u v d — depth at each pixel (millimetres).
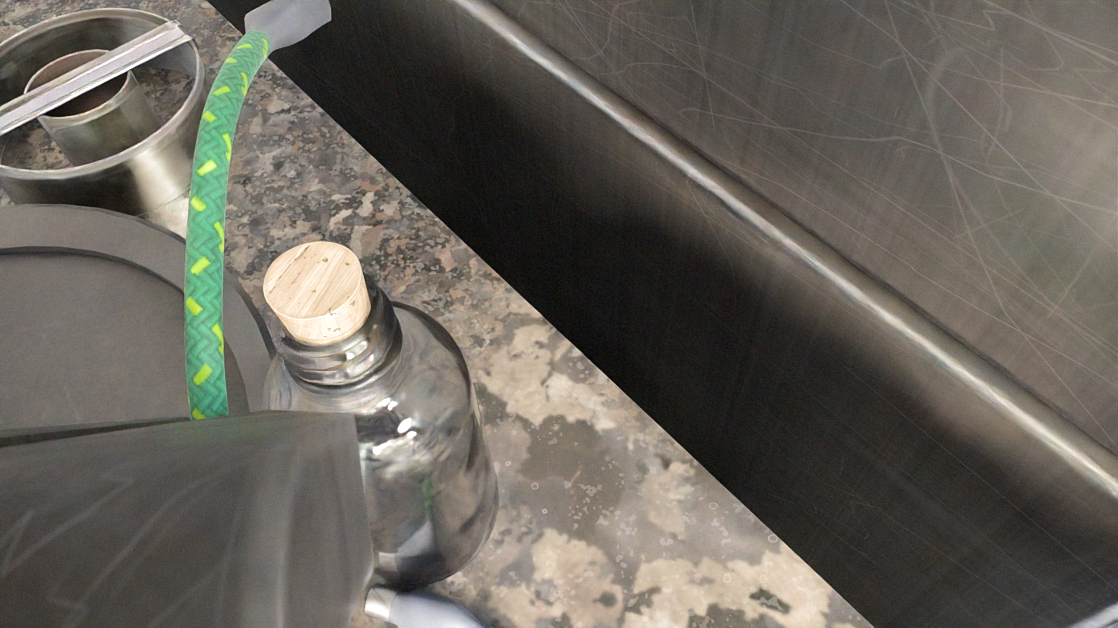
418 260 260
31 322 233
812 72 152
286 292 130
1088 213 126
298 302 129
